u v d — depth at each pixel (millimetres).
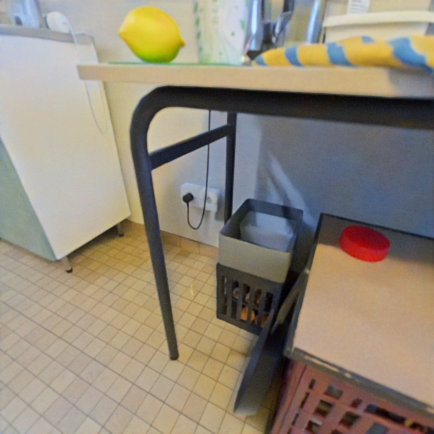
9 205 813
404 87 188
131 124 352
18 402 604
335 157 694
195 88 290
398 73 186
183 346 747
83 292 919
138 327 799
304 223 838
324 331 350
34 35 670
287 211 794
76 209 924
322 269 465
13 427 556
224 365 702
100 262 1069
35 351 720
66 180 860
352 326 359
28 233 859
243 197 893
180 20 694
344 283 434
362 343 336
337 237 560
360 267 473
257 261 625
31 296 895
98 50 855
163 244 1195
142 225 1217
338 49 211
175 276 1007
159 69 266
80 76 317
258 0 486
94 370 679
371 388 287
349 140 659
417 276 455
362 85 198
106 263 1062
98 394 628
